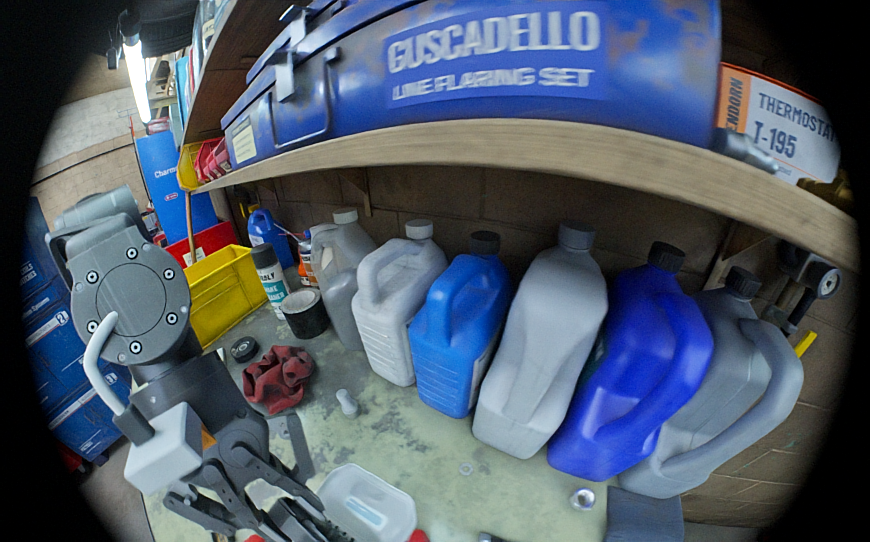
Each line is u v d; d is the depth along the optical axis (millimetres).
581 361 229
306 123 133
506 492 248
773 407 69
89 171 1305
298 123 136
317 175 606
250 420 119
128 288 50
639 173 55
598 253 331
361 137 105
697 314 137
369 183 516
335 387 410
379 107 102
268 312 608
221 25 115
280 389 385
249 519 89
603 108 60
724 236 200
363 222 591
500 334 354
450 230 464
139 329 52
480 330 281
